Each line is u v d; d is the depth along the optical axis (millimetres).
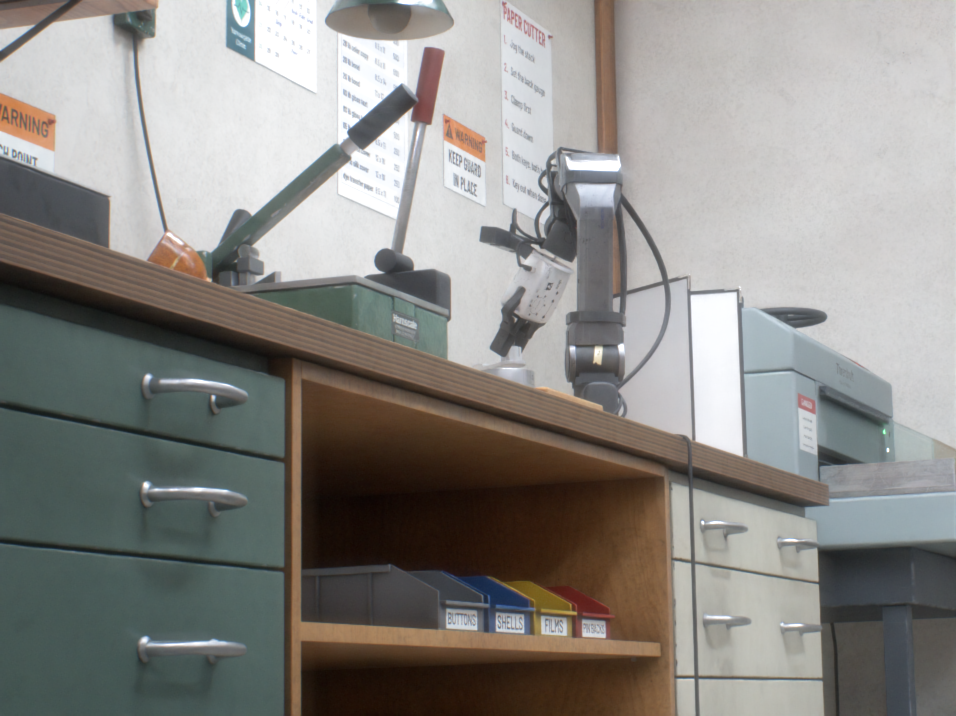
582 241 3412
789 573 3740
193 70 3486
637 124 5278
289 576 2126
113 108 3261
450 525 3259
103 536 1831
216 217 3515
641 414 3670
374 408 2398
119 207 3254
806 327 5077
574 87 5087
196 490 1898
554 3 5012
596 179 3430
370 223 4032
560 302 4891
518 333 3786
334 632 2223
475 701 3204
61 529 1776
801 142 5152
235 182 3581
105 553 2026
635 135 5275
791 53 5195
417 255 4211
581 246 3413
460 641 2504
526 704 3181
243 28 3646
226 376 2041
